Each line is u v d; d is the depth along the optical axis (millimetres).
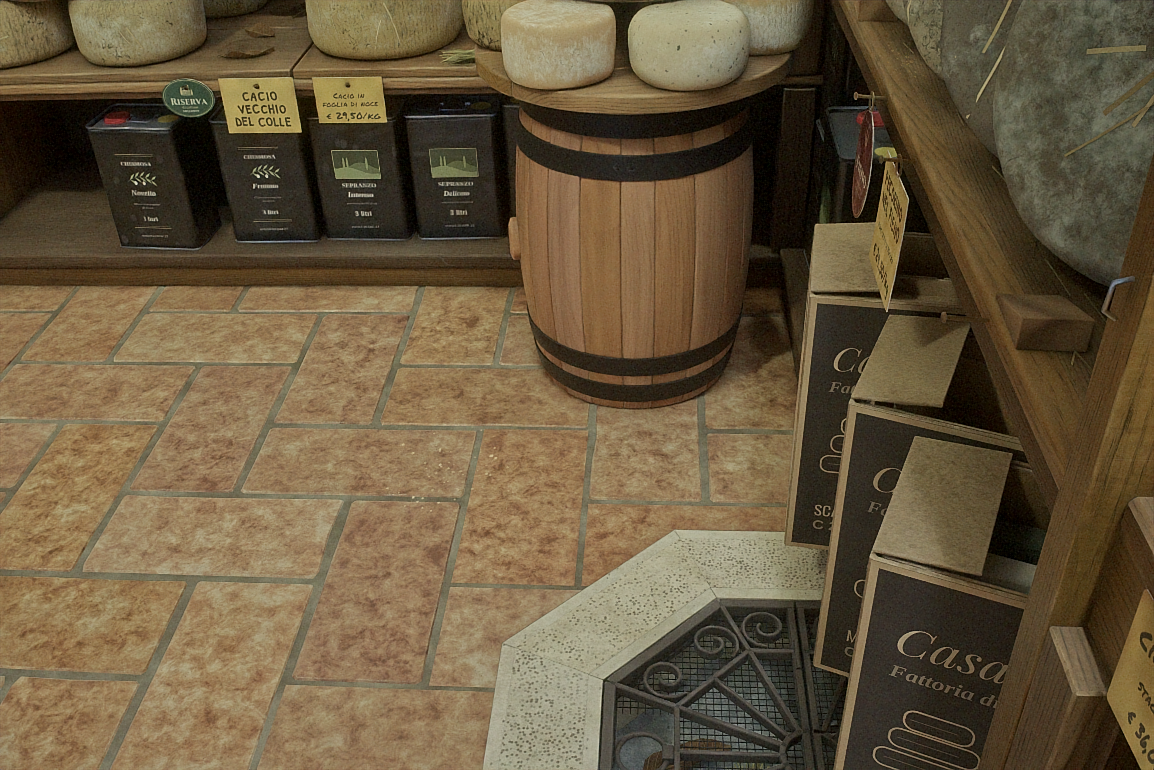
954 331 966
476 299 1862
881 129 1434
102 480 1499
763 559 1332
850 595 1020
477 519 1409
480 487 1461
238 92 1717
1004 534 834
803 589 1290
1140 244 462
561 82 1266
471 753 1119
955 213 775
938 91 970
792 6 1319
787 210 1773
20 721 1168
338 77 1693
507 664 1213
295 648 1244
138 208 1870
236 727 1154
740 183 1439
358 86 1698
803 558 1331
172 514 1437
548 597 1293
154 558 1369
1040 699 578
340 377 1684
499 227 1887
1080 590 553
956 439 881
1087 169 635
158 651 1246
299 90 1721
